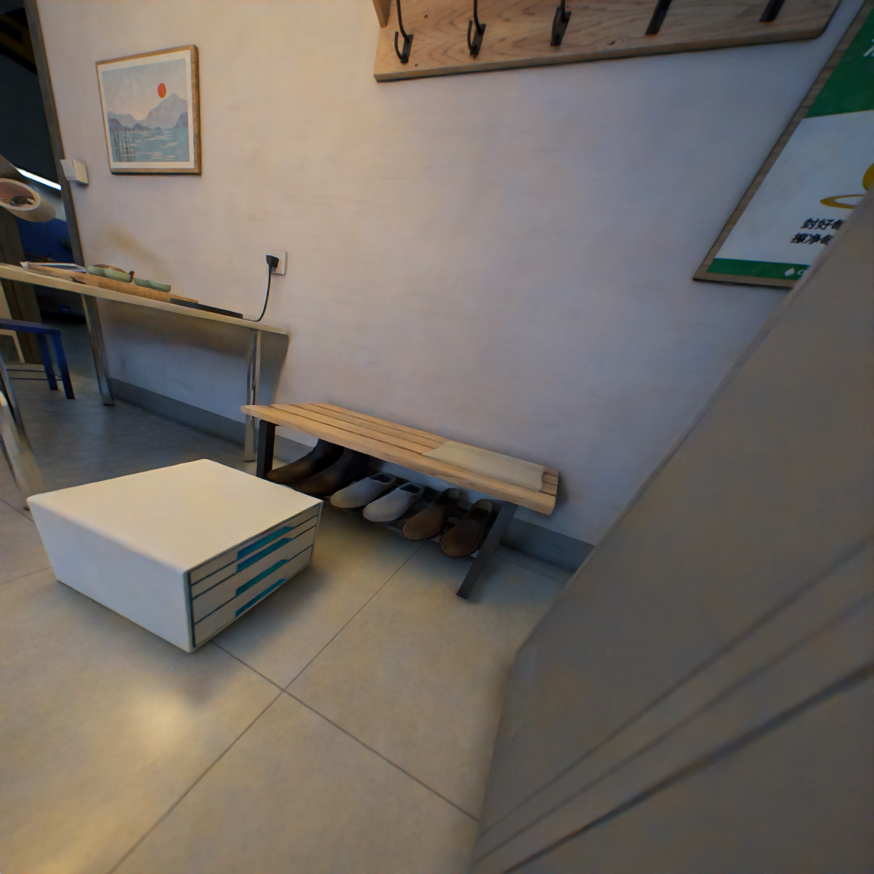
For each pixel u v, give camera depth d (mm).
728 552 208
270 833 342
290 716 450
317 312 1015
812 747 118
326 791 383
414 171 775
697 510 265
